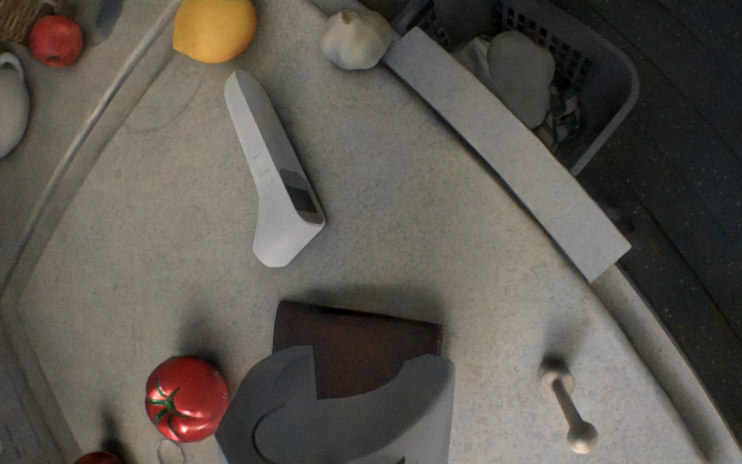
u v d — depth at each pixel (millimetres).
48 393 465
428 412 158
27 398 473
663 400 215
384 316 262
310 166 290
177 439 290
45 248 416
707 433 221
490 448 254
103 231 372
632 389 221
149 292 351
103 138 404
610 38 964
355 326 265
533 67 827
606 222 220
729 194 877
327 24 253
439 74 250
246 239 311
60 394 416
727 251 889
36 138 460
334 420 153
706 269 915
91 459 342
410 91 265
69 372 406
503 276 248
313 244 292
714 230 900
